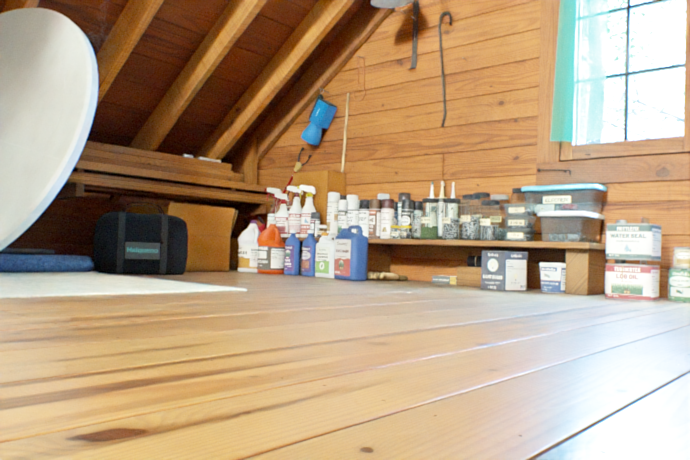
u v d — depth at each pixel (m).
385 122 3.432
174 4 2.983
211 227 3.368
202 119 3.778
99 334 0.946
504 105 2.957
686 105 2.419
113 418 0.496
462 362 0.816
